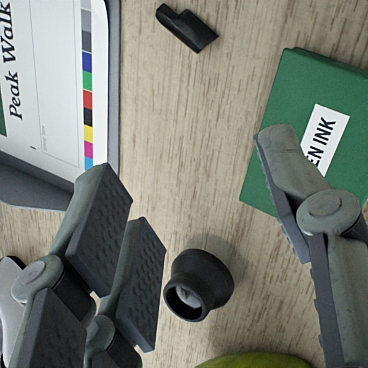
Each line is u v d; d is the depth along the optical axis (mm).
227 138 362
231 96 343
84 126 423
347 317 86
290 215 117
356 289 93
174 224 433
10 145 489
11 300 562
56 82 415
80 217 138
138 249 161
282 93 304
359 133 292
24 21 400
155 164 410
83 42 379
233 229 401
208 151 376
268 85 325
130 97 389
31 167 492
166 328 514
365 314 88
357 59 289
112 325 136
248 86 333
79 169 454
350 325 84
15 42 416
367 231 111
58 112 431
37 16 390
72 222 137
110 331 134
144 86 377
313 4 287
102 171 159
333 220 106
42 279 119
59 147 453
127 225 173
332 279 94
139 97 385
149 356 556
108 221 148
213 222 409
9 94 452
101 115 407
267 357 416
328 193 114
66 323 116
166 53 353
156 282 163
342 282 93
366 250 106
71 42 385
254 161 339
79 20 371
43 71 416
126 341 140
